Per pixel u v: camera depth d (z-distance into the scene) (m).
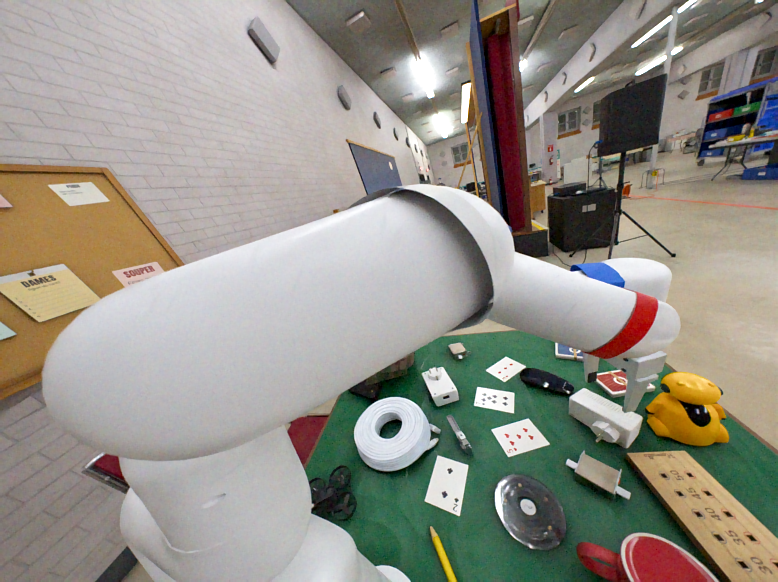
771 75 10.382
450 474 0.466
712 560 0.298
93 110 1.124
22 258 0.870
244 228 1.764
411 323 0.098
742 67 7.858
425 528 0.401
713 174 4.983
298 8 2.975
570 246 2.927
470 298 0.109
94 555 0.907
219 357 0.074
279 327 0.079
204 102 1.649
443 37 4.206
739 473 0.372
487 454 0.484
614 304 0.193
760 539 0.301
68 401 0.065
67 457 0.890
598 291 0.196
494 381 0.648
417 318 0.099
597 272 0.293
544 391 0.584
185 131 1.496
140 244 1.186
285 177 2.279
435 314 0.102
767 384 1.048
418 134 11.188
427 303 0.099
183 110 1.508
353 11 3.236
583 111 12.176
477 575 0.340
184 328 0.071
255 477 0.155
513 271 0.199
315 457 0.568
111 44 1.231
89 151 1.087
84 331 0.067
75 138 1.054
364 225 0.091
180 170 1.429
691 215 3.131
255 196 1.910
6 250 0.843
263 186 2.006
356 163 3.904
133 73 1.297
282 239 0.085
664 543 0.275
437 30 4.083
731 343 1.274
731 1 5.861
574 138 12.849
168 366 0.070
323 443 0.598
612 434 0.428
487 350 0.768
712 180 4.539
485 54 2.514
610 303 0.193
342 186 3.336
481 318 0.116
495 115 2.658
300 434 0.914
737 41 7.708
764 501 0.340
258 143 2.039
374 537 0.406
